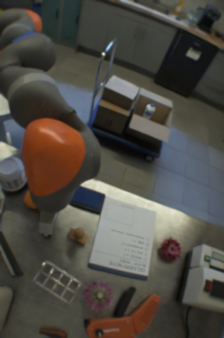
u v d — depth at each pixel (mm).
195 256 594
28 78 417
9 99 425
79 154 352
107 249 595
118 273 566
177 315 539
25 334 422
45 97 415
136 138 1847
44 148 310
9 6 2763
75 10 2196
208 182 2036
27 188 631
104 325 454
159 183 1871
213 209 1880
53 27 2454
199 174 2057
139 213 681
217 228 732
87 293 497
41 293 490
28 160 326
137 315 491
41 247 554
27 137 325
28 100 406
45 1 2143
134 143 1811
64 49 2633
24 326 422
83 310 494
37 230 575
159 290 570
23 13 689
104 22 2164
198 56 2157
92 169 396
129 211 676
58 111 437
